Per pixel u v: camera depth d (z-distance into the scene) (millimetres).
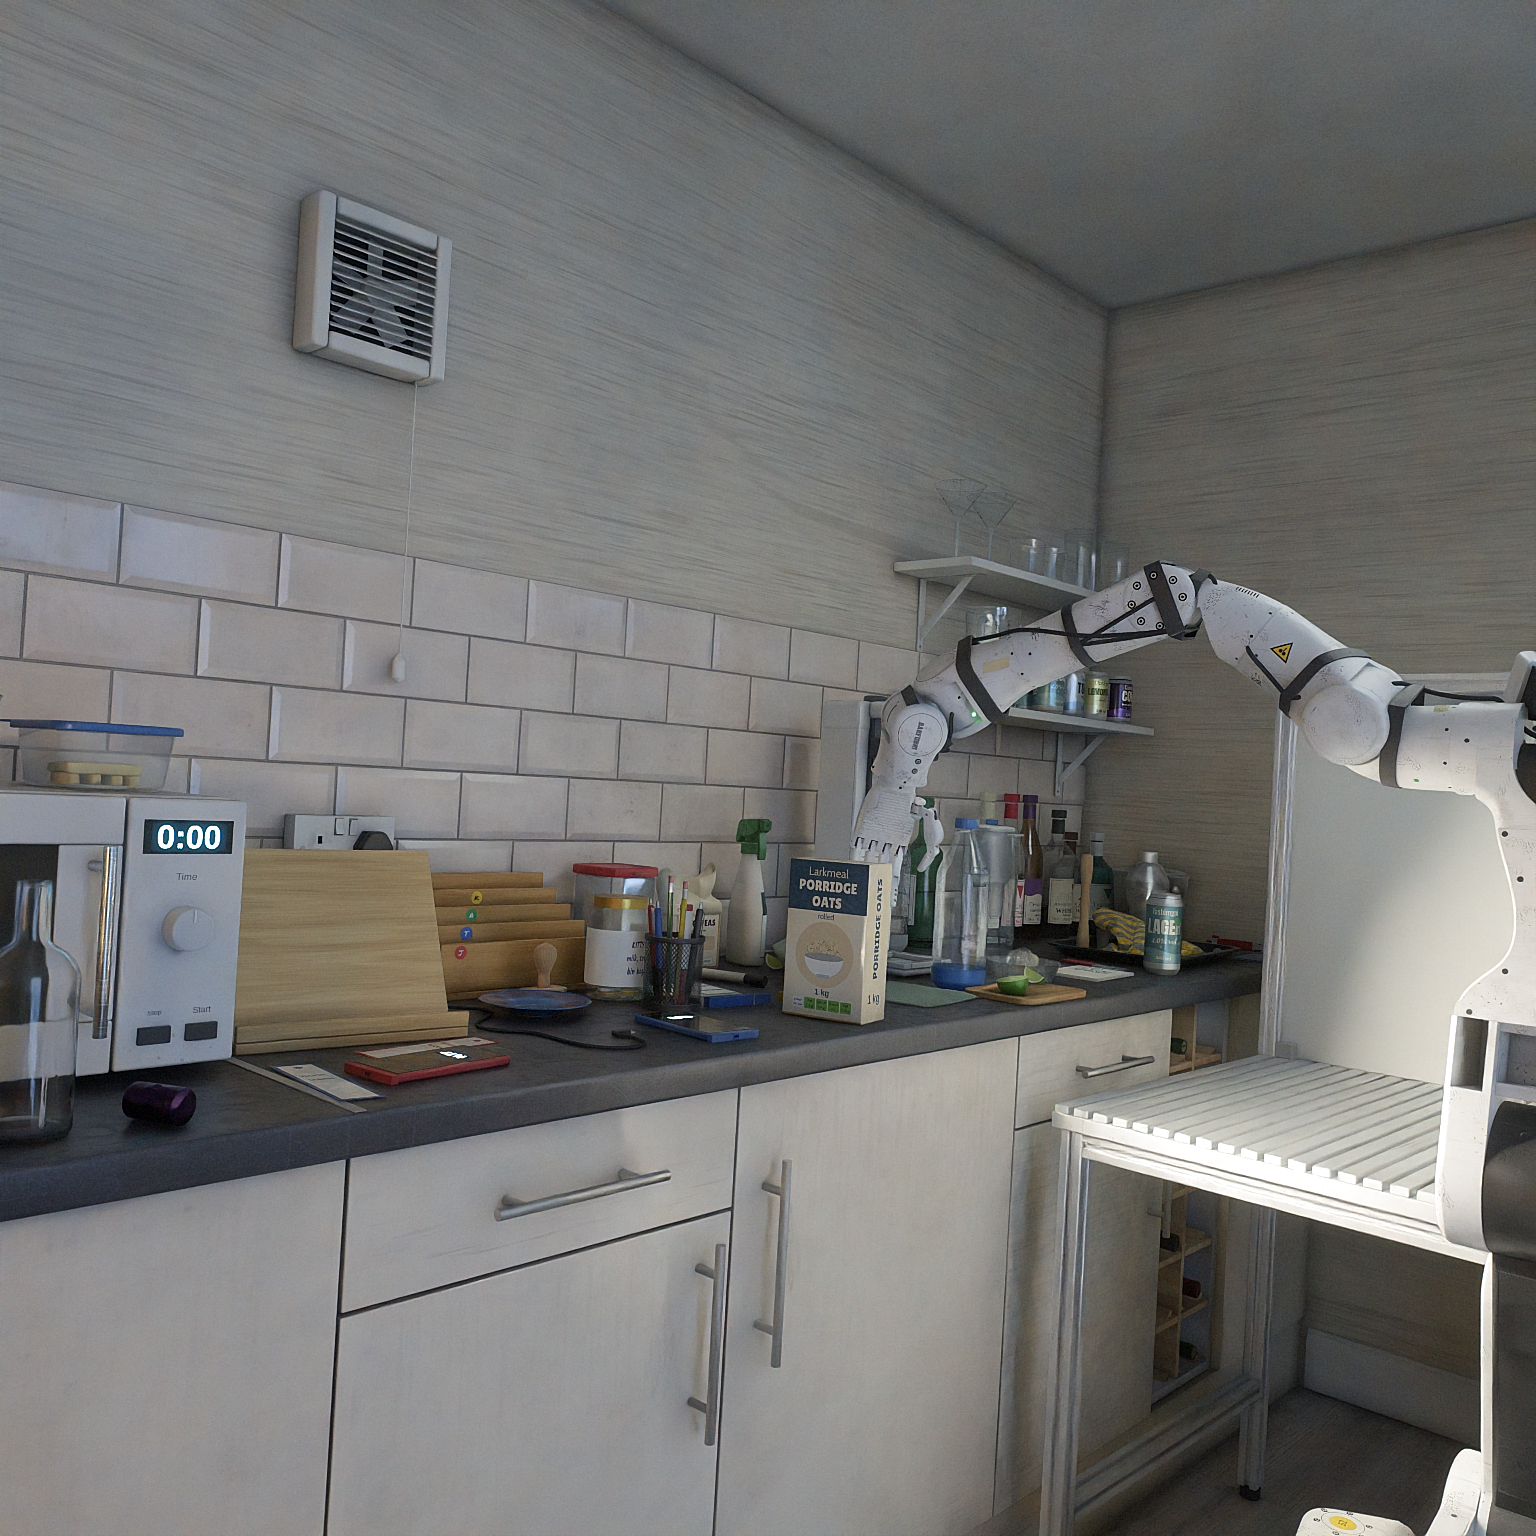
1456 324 2752
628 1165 1431
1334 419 2911
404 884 1599
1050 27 2103
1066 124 2402
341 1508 1195
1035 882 2945
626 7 2115
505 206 1991
